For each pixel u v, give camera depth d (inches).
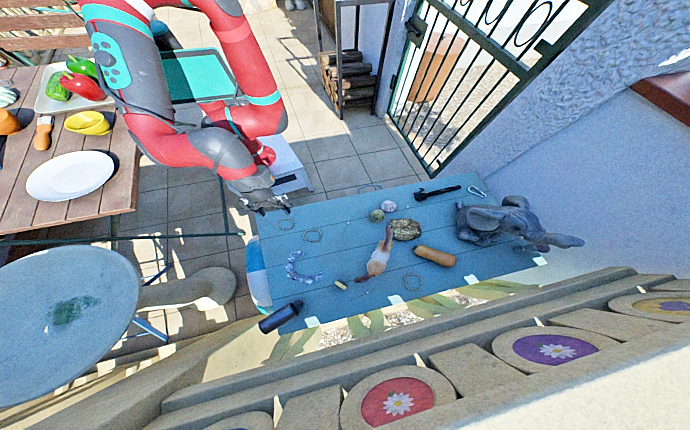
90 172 21.57
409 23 39.59
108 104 26.02
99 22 13.06
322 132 62.89
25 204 20.07
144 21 14.63
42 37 35.85
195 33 86.93
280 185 47.51
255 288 27.46
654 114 16.16
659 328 11.51
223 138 15.03
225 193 52.77
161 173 55.14
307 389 13.57
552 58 21.90
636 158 17.83
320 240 26.95
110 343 17.53
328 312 23.23
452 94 36.54
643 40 15.20
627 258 20.69
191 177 54.74
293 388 13.66
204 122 26.45
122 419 12.47
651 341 8.76
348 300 23.82
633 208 19.08
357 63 59.02
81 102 26.53
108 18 13.20
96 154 22.08
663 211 17.43
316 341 27.17
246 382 15.29
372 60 57.49
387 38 44.21
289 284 24.47
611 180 19.80
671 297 15.36
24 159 22.57
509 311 17.75
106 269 21.94
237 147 15.97
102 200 20.40
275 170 39.75
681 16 13.54
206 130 14.69
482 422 7.07
